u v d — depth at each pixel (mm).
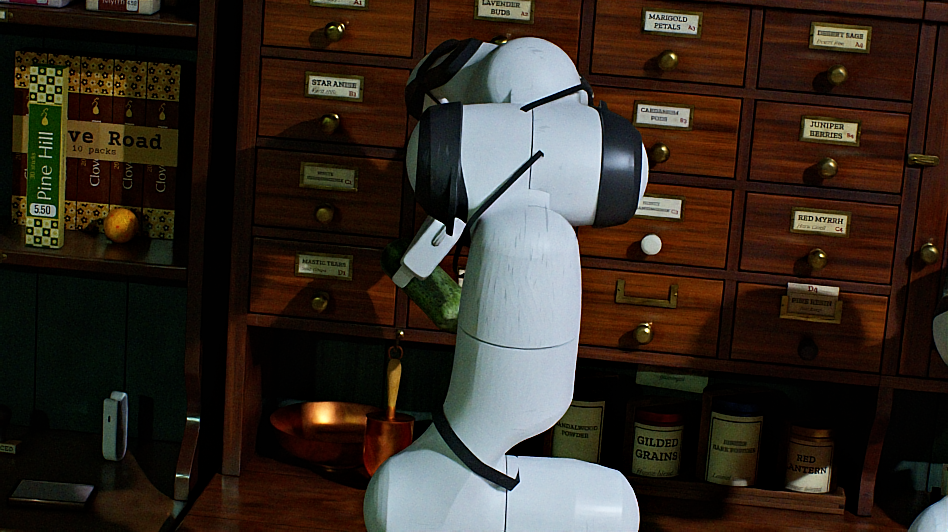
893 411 2901
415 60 2642
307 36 2649
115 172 2889
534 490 2002
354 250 2704
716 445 2813
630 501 2024
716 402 2803
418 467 1996
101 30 2710
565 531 1997
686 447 2942
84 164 2891
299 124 2675
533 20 2616
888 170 2611
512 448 2066
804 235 2640
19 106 2883
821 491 2815
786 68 2597
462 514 1986
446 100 2349
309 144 2679
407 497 1992
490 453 1963
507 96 2031
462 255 2695
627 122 1994
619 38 2610
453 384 1981
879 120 2599
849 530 2752
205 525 2609
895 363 2664
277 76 2665
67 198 2904
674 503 2807
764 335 2673
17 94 2880
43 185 2788
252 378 2809
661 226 2656
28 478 2838
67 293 2992
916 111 2592
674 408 2833
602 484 2018
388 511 1995
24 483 2783
